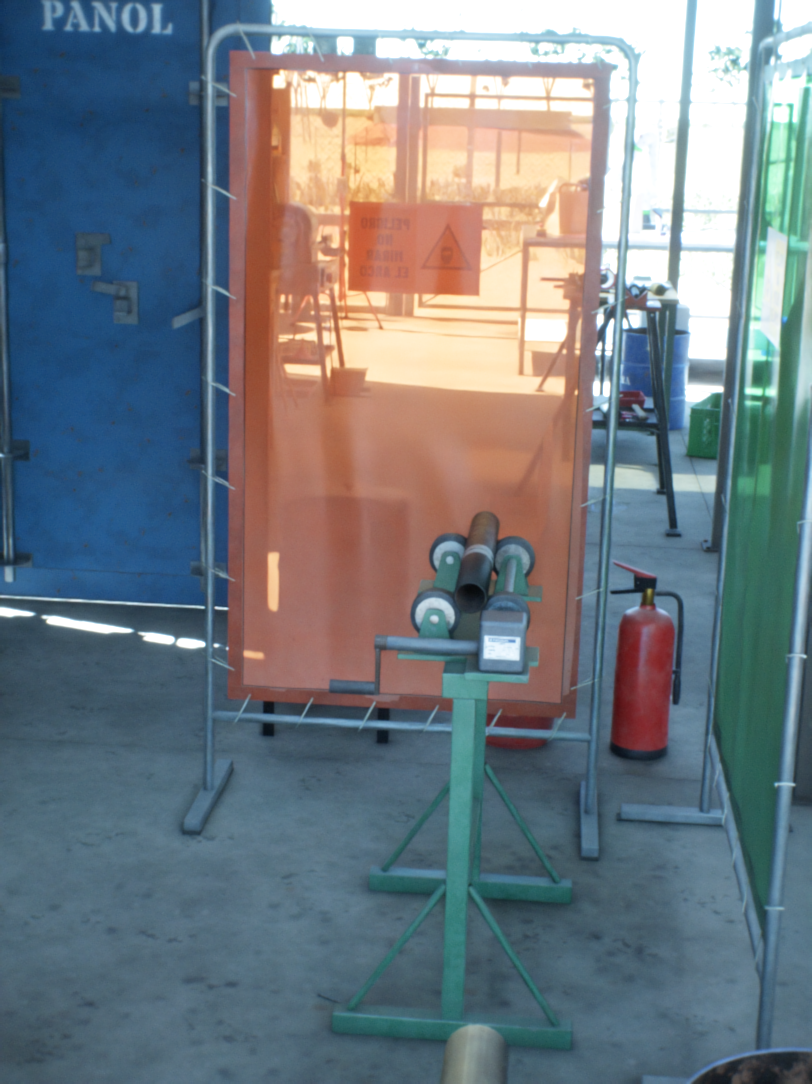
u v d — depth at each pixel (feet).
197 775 14.317
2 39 17.807
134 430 18.637
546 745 15.244
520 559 11.273
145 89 17.690
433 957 11.364
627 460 28.078
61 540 19.058
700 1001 10.914
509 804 12.099
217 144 17.869
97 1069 9.942
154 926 11.675
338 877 12.498
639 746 14.920
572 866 12.805
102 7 17.639
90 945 11.388
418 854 12.926
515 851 13.033
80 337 18.374
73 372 18.587
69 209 18.086
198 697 16.201
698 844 13.267
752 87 20.971
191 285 18.134
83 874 12.426
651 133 39.202
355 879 12.475
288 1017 10.563
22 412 18.745
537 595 11.324
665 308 27.115
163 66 17.676
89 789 13.960
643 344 30.515
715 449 28.381
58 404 18.688
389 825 13.433
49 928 11.606
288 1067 10.017
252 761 14.659
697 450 28.498
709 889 12.499
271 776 14.343
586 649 18.031
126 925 11.678
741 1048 10.381
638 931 11.819
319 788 14.121
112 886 12.250
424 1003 10.777
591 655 17.835
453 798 9.971
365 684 9.875
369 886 12.299
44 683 16.462
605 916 12.024
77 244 17.885
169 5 17.577
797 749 14.183
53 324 18.366
